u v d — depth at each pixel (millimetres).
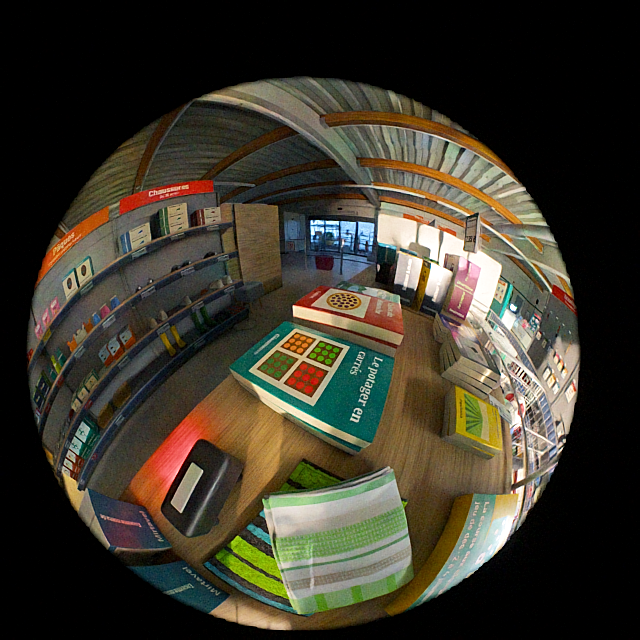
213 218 1082
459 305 500
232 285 1666
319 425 186
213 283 1574
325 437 194
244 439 208
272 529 94
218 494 106
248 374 229
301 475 167
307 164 2130
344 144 960
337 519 107
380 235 1210
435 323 411
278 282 2945
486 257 545
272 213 1969
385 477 131
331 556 63
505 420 126
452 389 212
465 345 235
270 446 202
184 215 788
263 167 2190
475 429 130
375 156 1256
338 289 407
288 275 3796
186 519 61
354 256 7534
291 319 2035
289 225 7012
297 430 222
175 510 64
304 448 200
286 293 2762
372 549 61
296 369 235
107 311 506
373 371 227
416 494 118
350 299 355
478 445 113
